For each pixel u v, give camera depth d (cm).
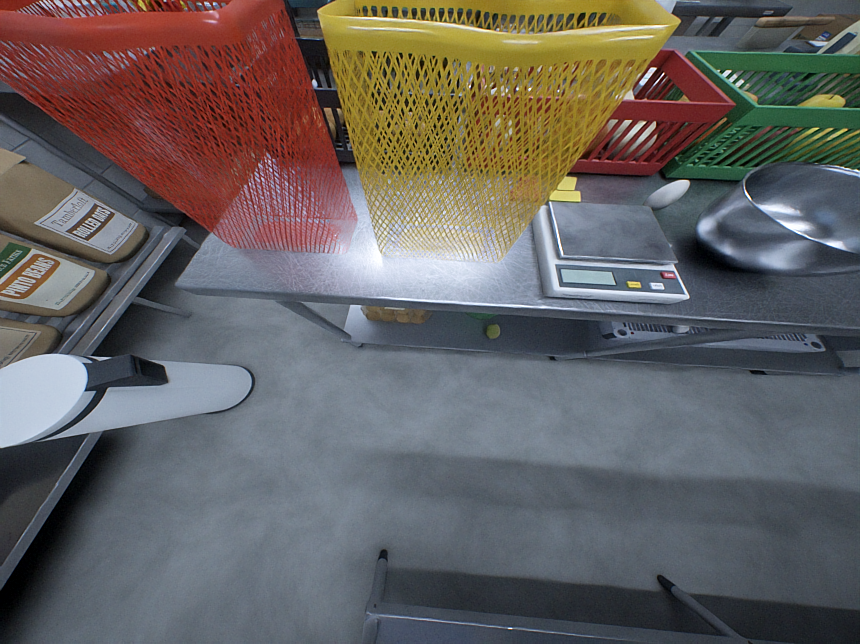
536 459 95.7
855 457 96.5
